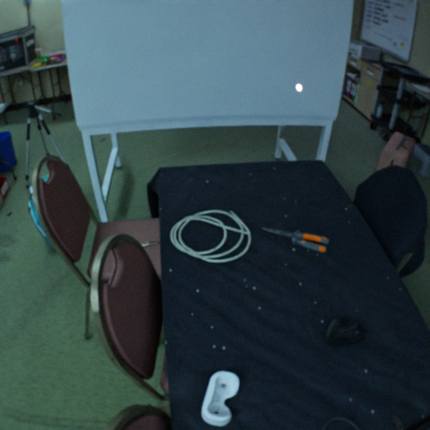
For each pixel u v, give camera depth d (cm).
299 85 167.1
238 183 135.5
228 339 81.3
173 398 67.7
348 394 67.2
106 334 72.5
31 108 228.3
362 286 94.2
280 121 182.2
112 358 74.1
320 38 149.9
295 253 105.6
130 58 146.9
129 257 90.5
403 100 300.2
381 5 337.4
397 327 81.4
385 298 90.0
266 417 64.2
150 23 136.8
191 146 311.1
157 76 155.3
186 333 82.5
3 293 170.8
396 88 337.4
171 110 168.5
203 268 100.3
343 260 103.0
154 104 165.0
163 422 65.8
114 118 166.5
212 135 329.9
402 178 112.5
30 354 142.2
